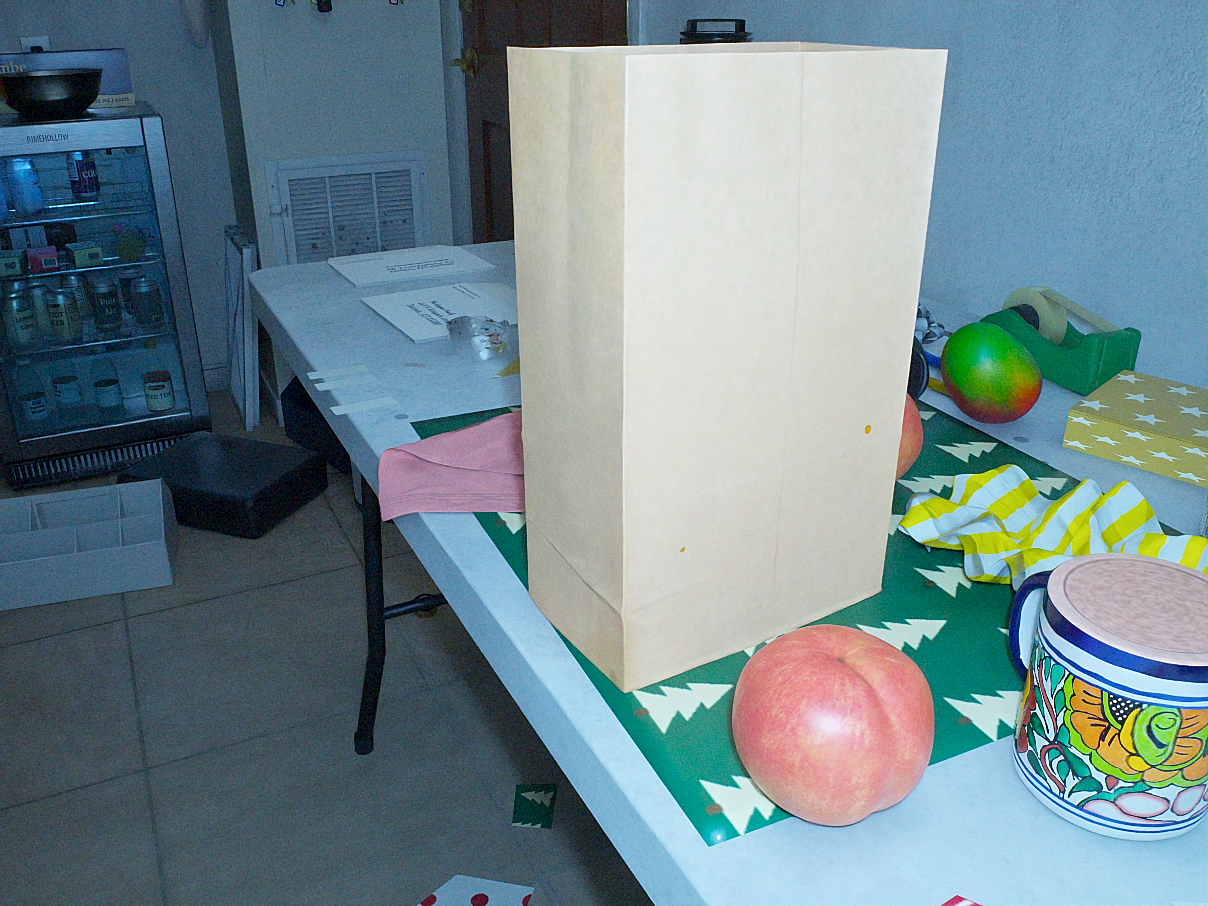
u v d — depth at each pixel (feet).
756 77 1.390
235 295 8.917
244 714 5.318
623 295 1.379
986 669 1.708
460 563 2.039
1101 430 2.487
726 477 1.609
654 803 1.426
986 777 1.468
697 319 1.463
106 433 7.836
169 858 4.399
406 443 2.588
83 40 8.193
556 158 1.474
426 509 2.238
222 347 9.662
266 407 9.362
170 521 6.752
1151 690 1.244
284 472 7.305
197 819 4.618
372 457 2.578
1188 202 2.917
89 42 8.218
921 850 1.341
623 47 1.612
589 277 1.450
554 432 1.678
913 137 1.572
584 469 1.606
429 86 8.440
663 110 1.314
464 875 4.335
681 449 1.536
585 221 1.428
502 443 2.542
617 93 1.286
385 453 2.471
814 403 1.658
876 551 1.888
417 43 8.264
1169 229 2.988
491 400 2.865
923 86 1.545
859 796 1.275
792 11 4.345
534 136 1.517
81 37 8.178
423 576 6.615
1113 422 2.463
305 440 8.430
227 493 6.993
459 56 7.996
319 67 7.984
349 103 8.194
